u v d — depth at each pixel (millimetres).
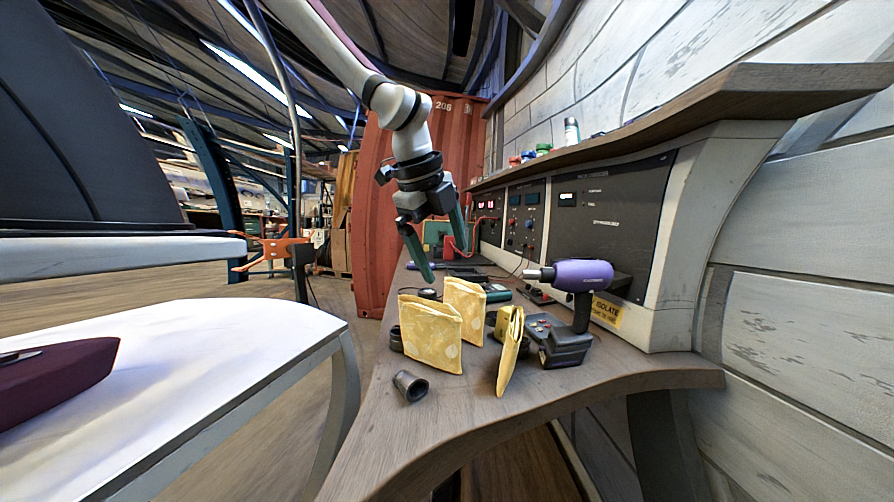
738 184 323
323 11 176
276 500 710
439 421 193
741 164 314
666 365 313
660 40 472
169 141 4168
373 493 160
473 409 212
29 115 265
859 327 302
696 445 374
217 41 5651
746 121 295
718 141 290
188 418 209
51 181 268
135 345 313
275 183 11177
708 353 366
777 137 318
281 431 836
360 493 160
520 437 647
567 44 751
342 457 174
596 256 512
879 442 312
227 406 215
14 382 238
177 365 267
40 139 266
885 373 300
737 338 344
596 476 585
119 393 250
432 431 184
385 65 3966
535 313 543
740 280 336
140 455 196
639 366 297
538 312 550
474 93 3263
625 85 511
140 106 9308
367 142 1707
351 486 163
